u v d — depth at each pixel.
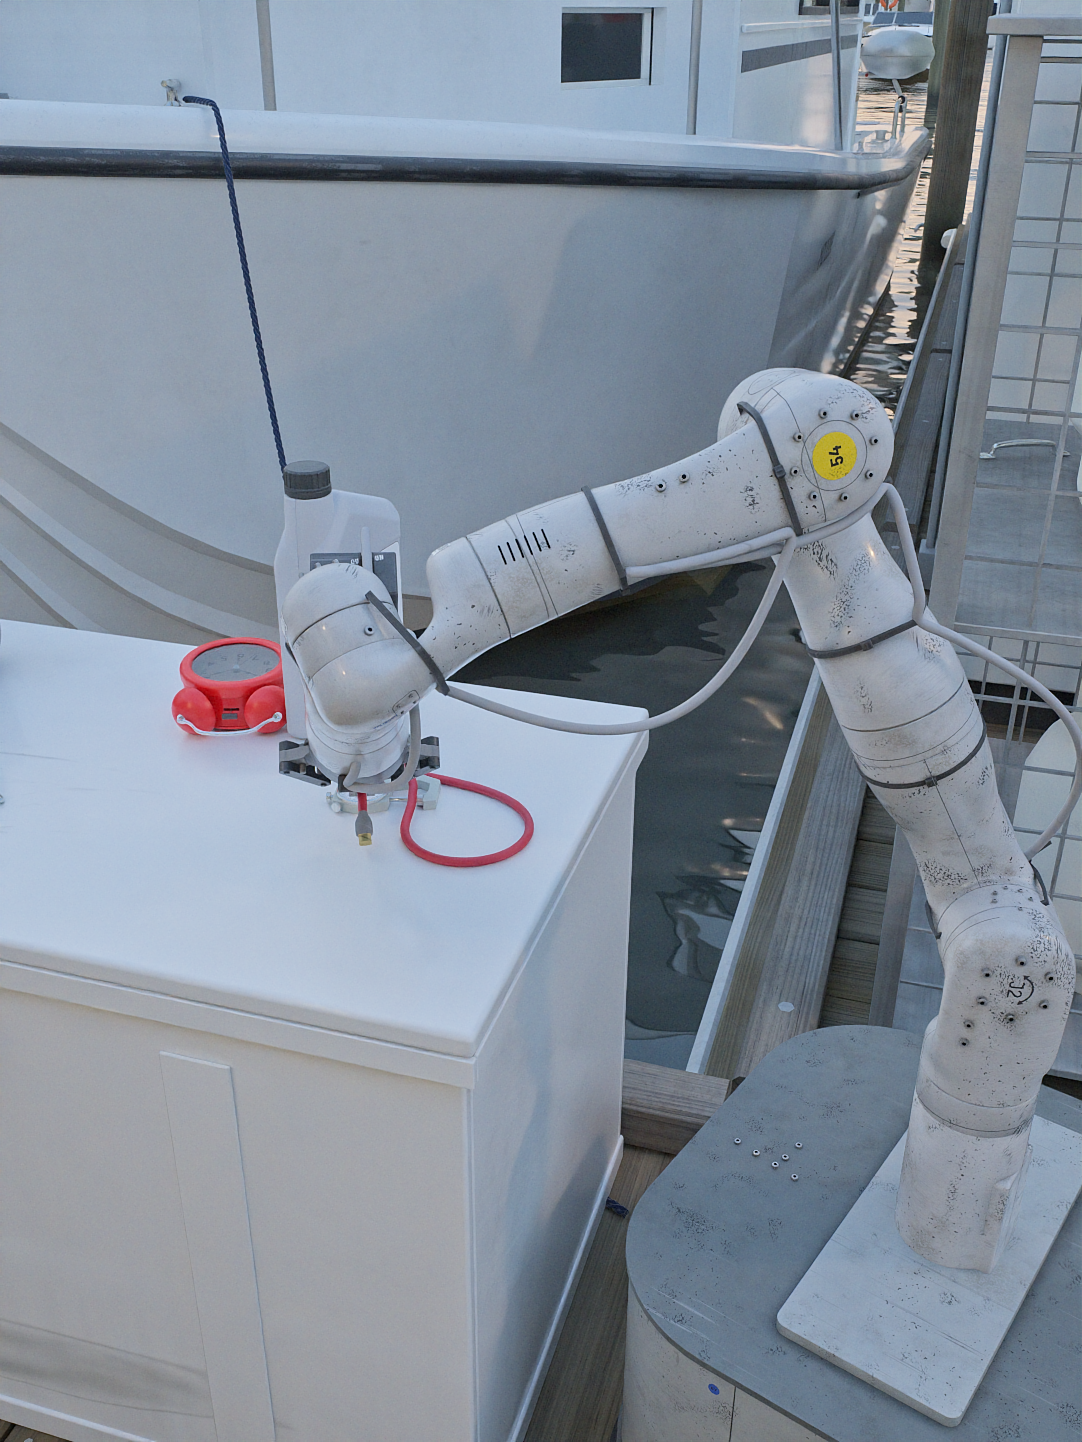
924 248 9.243
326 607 0.846
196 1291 1.176
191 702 1.311
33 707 1.391
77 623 2.806
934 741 0.944
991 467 2.034
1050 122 2.192
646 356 3.285
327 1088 1.028
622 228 2.960
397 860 1.146
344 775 1.021
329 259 2.537
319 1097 1.035
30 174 2.147
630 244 3.013
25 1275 1.246
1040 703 1.543
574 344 3.095
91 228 2.266
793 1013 1.806
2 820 1.198
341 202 2.463
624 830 1.419
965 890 1.060
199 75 2.343
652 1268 1.154
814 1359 1.077
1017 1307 1.109
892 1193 1.215
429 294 2.731
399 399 2.860
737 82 3.458
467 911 1.082
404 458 2.956
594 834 1.231
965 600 1.576
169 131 2.242
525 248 2.795
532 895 1.102
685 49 3.272
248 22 2.384
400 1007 0.978
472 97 2.818
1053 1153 1.259
